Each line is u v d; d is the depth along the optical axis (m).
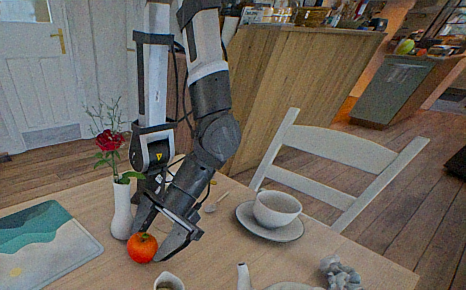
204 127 0.314
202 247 0.455
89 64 2.382
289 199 0.484
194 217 0.416
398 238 1.630
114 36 2.362
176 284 0.328
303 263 0.431
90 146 2.691
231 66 1.744
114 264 0.415
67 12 2.014
